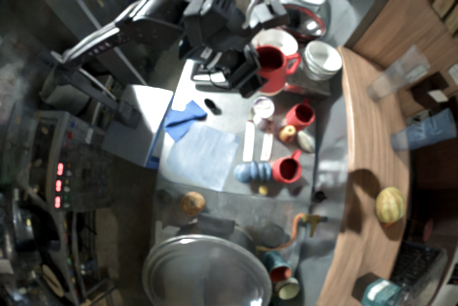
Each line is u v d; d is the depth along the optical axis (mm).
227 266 285
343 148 430
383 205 273
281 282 433
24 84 522
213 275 276
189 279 273
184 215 567
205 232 341
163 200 569
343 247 308
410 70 346
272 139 616
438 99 304
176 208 572
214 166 597
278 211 567
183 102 648
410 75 359
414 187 1302
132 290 1146
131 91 854
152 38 185
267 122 591
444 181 767
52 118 671
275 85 343
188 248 296
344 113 437
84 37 651
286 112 637
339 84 467
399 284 482
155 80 1568
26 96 584
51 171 595
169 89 1542
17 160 527
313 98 616
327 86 519
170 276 276
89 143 955
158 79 1570
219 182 588
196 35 179
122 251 1239
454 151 633
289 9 468
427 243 764
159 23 157
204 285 270
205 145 612
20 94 505
